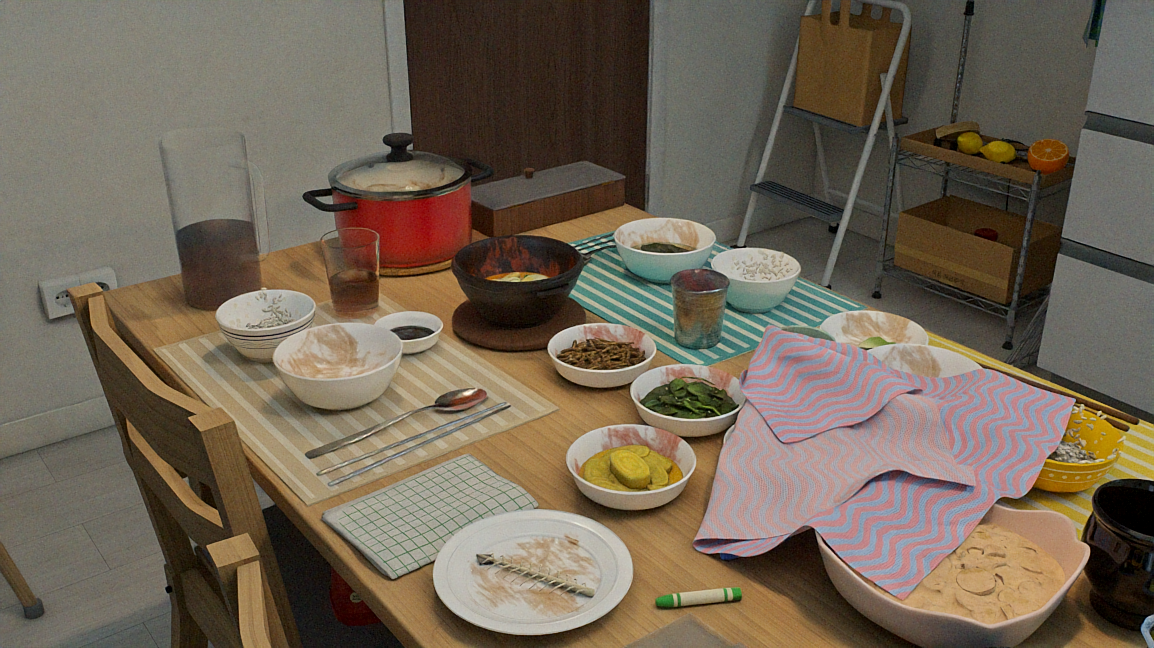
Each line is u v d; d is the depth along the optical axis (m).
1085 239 2.542
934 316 3.225
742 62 3.528
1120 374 2.559
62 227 2.458
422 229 1.558
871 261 3.596
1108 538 0.898
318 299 1.517
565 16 3.069
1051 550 0.951
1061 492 1.100
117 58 2.408
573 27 3.097
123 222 2.534
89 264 2.520
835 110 3.351
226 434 1.050
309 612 1.383
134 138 2.486
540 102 3.116
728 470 1.071
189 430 1.090
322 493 1.099
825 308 1.487
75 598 2.107
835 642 0.911
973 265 3.070
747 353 1.374
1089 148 2.478
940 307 3.281
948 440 1.122
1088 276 2.559
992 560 0.936
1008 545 0.958
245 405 1.255
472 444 1.184
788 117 3.741
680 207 3.580
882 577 0.912
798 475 1.061
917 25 3.433
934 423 1.128
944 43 3.374
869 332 1.396
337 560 1.020
